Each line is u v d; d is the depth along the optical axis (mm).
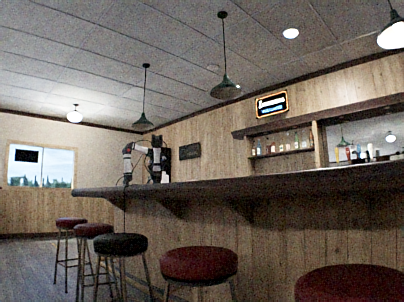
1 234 4240
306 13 2399
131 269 2485
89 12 2255
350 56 3222
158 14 2416
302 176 889
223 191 1141
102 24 2479
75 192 2756
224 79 2286
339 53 3167
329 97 3574
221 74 3892
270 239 1400
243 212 1459
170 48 3094
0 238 4209
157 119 6161
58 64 3195
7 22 2143
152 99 4835
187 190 1315
